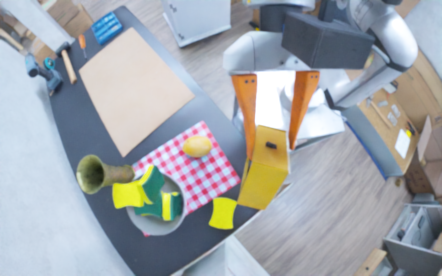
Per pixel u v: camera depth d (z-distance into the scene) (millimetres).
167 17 1464
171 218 440
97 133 600
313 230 1165
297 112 245
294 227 1179
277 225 1189
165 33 1585
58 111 632
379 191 1193
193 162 566
